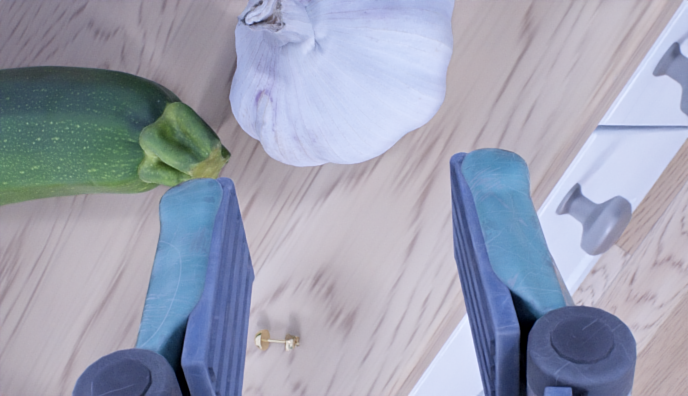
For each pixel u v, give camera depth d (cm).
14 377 31.2
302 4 20.7
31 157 25.6
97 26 28.8
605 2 22.6
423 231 24.9
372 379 25.8
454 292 24.7
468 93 24.2
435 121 24.6
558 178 25.3
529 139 23.6
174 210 16.4
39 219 30.3
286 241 26.6
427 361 26.7
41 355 30.6
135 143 24.8
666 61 42.4
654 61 41.4
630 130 51.0
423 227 24.9
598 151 44.6
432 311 25.0
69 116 24.9
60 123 25.0
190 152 24.4
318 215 26.2
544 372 12.9
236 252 16.7
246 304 17.3
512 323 13.7
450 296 24.7
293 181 26.4
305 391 26.7
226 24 27.0
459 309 25.5
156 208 28.4
